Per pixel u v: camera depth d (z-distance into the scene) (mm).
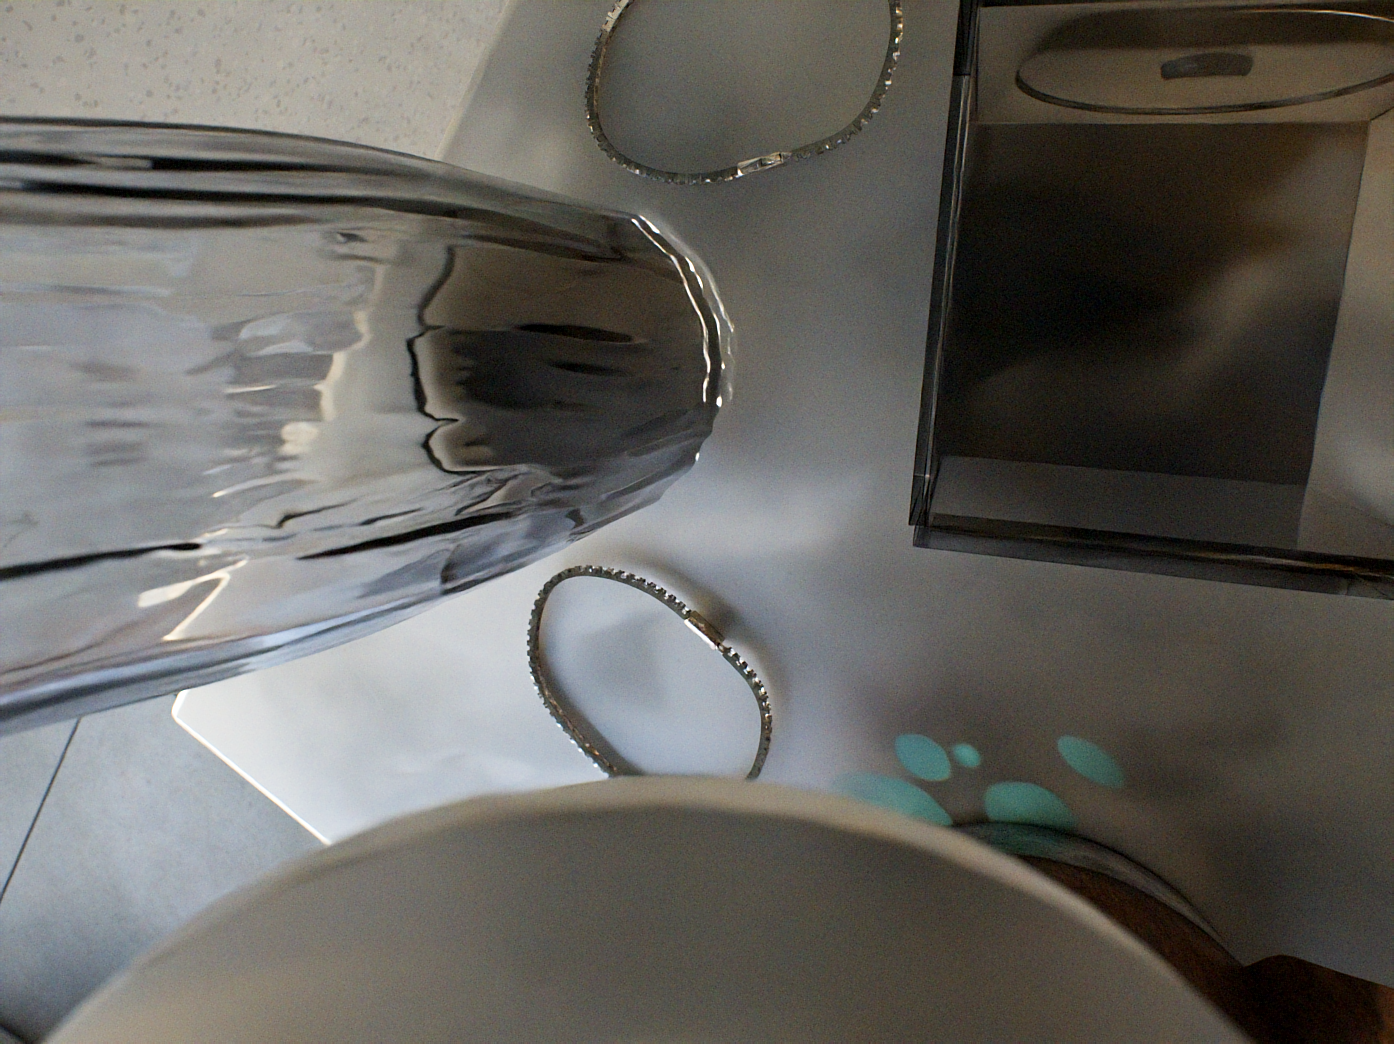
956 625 222
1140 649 211
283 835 1431
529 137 233
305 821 291
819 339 221
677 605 238
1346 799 204
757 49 214
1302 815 207
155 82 419
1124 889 192
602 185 230
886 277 214
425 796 276
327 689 280
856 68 208
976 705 224
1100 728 216
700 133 221
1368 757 201
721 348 228
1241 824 211
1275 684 204
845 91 210
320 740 283
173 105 435
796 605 233
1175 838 216
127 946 1571
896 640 227
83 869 1572
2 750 1581
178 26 413
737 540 235
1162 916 185
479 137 237
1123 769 216
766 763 242
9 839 1613
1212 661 207
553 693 257
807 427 225
